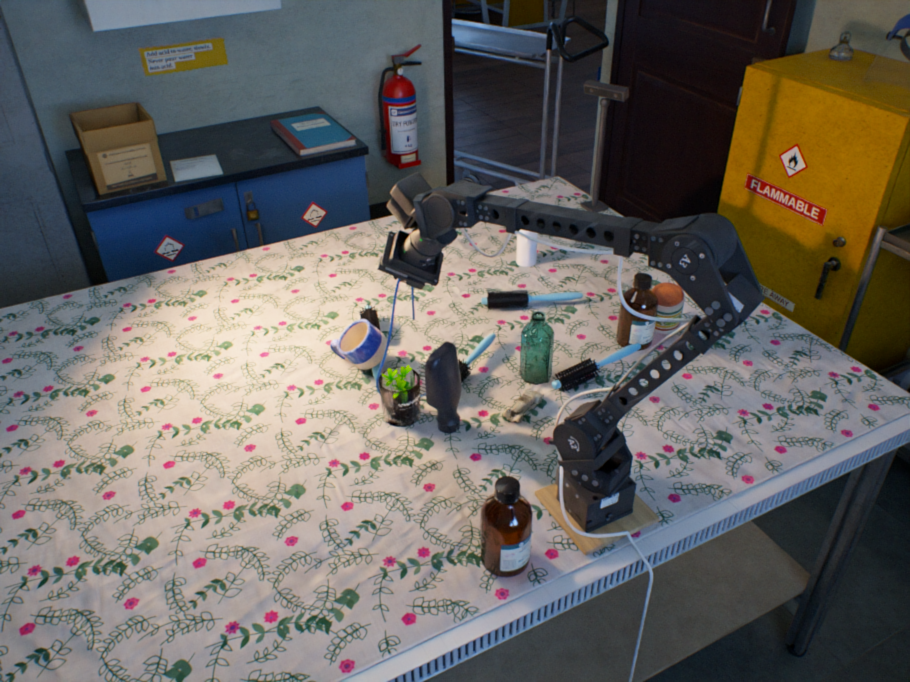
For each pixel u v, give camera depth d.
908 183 2.254
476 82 6.138
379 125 3.162
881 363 2.767
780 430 1.464
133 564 1.228
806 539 2.322
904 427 1.470
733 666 1.987
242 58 2.772
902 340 2.754
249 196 2.531
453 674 1.727
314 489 1.357
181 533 1.279
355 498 1.338
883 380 1.584
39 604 1.169
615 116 3.709
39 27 2.432
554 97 5.798
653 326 1.657
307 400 1.559
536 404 1.538
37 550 1.255
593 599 1.883
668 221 0.973
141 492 1.357
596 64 6.500
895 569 2.227
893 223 2.327
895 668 1.976
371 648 1.100
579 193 2.357
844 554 1.766
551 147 4.967
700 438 1.449
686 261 0.927
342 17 2.868
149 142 2.338
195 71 2.719
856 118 2.233
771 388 1.568
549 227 1.072
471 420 1.501
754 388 1.569
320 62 2.914
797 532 2.345
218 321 1.803
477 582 1.190
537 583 1.187
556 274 1.957
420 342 1.720
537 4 7.295
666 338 1.079
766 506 1.352
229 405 1.550
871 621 2.089
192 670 1.076
